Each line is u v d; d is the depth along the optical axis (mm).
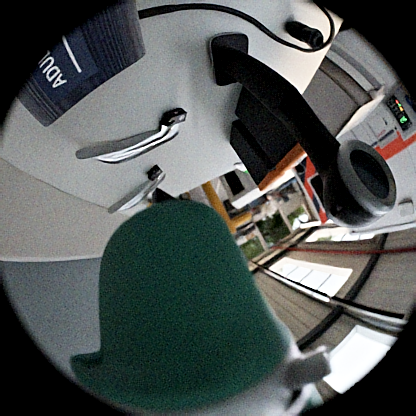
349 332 749
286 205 7488
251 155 216
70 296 89
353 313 957
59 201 117
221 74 109
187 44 67
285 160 151
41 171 76
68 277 103
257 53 93
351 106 350
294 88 64
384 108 331
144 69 75
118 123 115
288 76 138
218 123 205
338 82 317
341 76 298
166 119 142
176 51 70
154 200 66
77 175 132
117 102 92
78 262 137
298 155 130
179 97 127
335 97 419
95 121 93
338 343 728
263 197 7477
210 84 126
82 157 93
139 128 140
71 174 122
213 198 1122
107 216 242
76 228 139
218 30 57
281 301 2770
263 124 153
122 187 227
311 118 67
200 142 233
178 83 108
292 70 125
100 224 207
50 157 78
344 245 2974
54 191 109
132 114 116
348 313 1046
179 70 93
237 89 147
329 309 1526
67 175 118
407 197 399
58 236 98
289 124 82
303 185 1695
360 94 272
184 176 325
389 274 852
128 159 147
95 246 168
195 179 373
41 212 78
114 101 88
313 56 91
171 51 69
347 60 181
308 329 1451
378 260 1373
